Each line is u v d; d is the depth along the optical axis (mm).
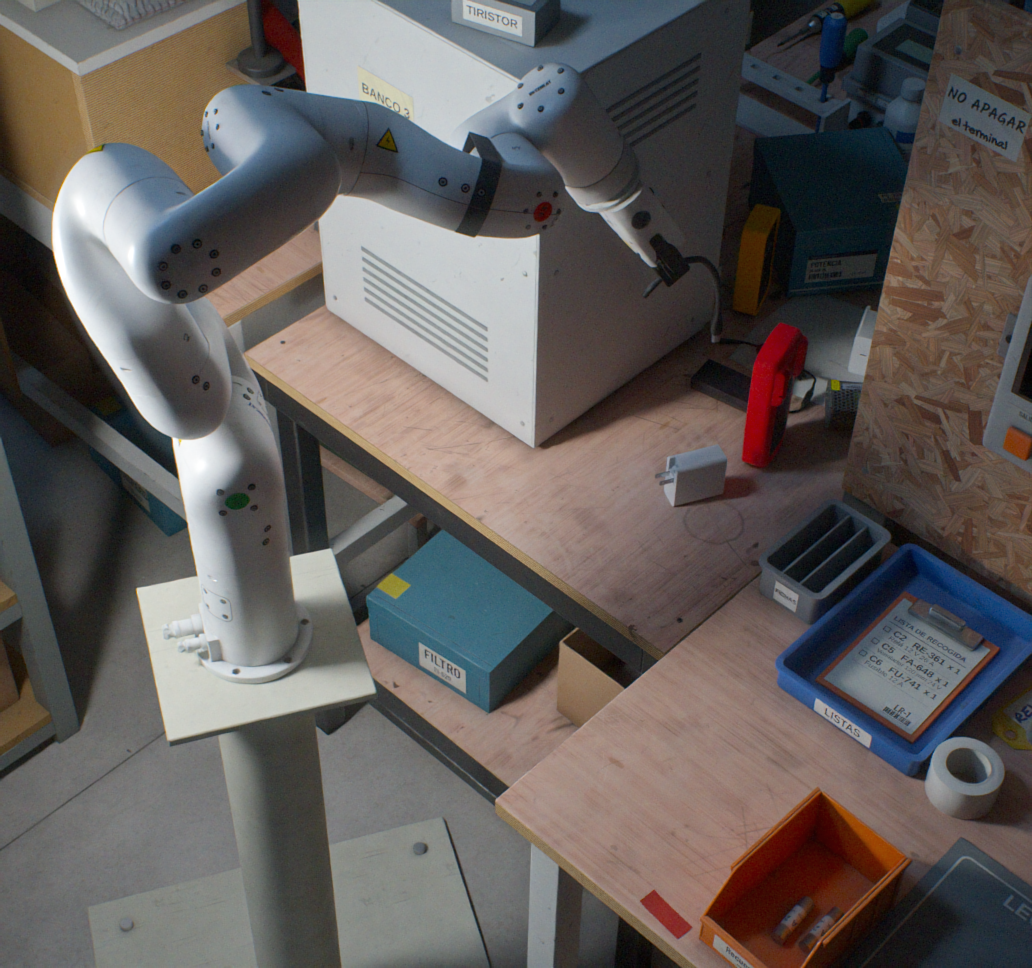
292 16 2706
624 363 2235
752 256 2302
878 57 2586
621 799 1706
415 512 2871
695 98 2039
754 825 1690
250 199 1448
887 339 1833
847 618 1867
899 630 1856
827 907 1624
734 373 2269
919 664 1824
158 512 3131
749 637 1854
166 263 1439
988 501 1854
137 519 3183
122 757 2822
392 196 1598
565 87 1650
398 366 2286
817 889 1637
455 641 2618
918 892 1644
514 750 2606
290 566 1843
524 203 1624
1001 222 1653
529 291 2010
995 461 1817
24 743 2770
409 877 2669
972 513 1880
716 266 2289
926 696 1795
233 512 1706
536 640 2670
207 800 2770
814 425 2232
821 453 2197
